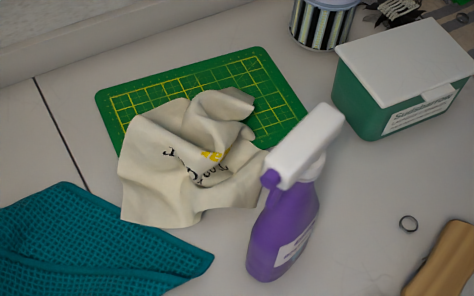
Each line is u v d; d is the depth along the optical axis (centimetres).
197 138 68.4
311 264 64.7
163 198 67.7
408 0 90.8
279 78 81.1
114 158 71.3
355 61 70.9
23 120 73.7
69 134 72.9
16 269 58.8
